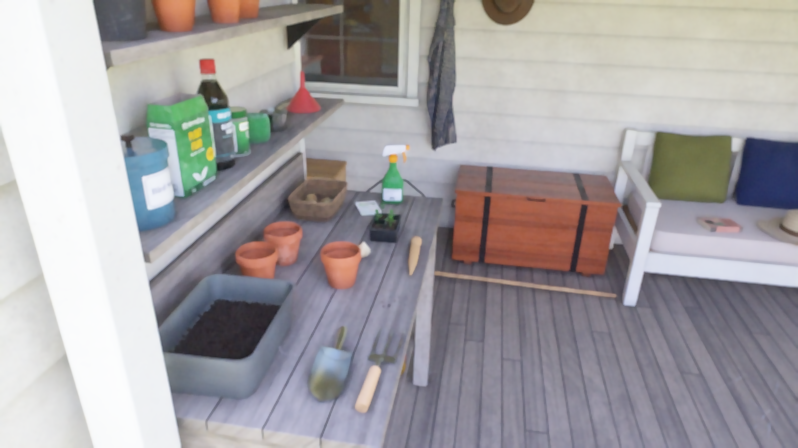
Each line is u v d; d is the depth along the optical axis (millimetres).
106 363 852
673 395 2407
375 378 1127
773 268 2843
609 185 3369
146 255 902
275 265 1596
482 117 3572
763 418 2294
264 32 1757
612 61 3289
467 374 2499
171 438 1012
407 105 3558
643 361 2615
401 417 2248
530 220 3247
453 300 3059
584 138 3508
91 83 725
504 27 3311
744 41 3141
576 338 2768
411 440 2140
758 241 2845
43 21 640
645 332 2829
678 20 3146
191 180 1121
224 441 1100
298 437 1020
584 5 3202
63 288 802
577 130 3500
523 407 2318
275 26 1322
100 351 844
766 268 2849
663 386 2459
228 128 1243
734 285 3287
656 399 2382
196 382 1085
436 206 2027
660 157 3272
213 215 1513
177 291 1310
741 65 3182
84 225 747
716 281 3325
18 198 883
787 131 3285
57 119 685
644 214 2836
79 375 874
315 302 1424
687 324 2904
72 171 714
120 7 845
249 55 1652
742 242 2857
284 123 1586
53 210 746
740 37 3122
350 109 3700
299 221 1877
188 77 1331
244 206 1638
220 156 1250
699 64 3217
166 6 977
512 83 3440
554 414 2285
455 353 2635
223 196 1137
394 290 1487
